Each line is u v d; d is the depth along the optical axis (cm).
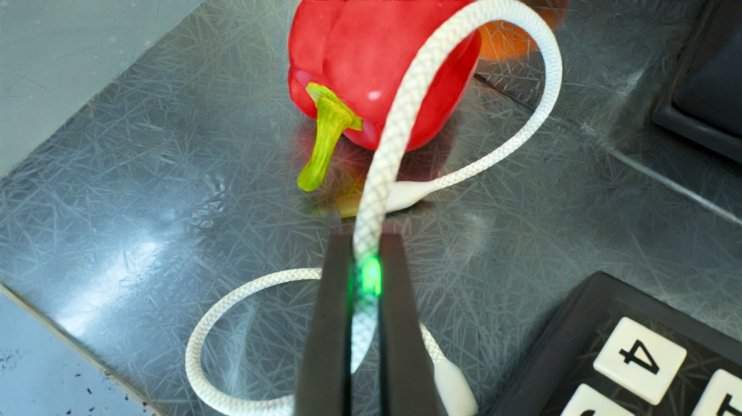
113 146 24.9
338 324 6.5
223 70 26.7
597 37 27.5
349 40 18.5
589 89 26.2
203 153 24.8
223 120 25.5
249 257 22.7
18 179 24.2
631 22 28.0
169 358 21.0
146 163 24.6
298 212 23.6
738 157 23.6
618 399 16.8
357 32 18.4
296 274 21.8
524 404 17.4
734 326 21.5
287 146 24.9
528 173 24.3
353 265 9.4
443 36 9.5
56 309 21.8
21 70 140.6
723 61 20.5
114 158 24.7
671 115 23.9
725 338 17.2
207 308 21.8
